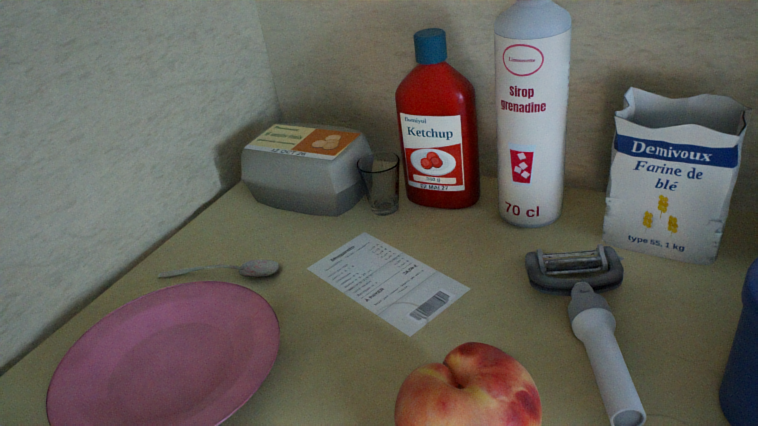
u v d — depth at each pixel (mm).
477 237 616
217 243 673
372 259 609
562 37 510
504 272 566
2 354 557
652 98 538
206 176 754
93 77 593
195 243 679
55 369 540
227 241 673
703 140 476
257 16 788
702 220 514
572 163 698
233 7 747
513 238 607
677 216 524
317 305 563
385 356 499
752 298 352
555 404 438
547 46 508
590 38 611
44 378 532
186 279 625
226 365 508
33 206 560
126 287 628
